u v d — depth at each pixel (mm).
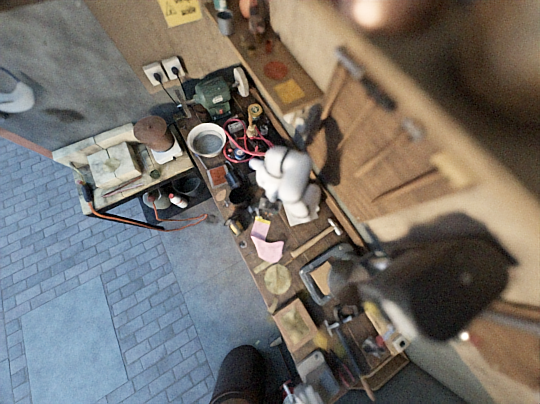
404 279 365
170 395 1363
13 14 571
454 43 250
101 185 980
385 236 716
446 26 262
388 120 460
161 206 1508
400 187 524
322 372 701
